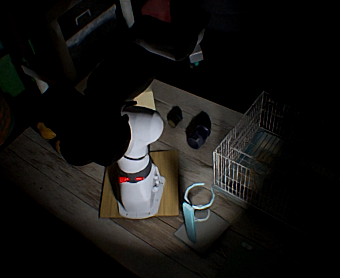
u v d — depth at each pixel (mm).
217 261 1128
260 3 2987
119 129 733
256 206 1147
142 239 1209
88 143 725
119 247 1197
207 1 2999
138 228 1238
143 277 1120
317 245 1087
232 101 2694
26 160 1499
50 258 2032
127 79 740
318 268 1068
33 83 2116
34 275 1970
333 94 2616
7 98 2027
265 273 1061
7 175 1456
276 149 1355
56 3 1062
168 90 1678
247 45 3124
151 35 982
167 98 1643
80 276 1943
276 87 2660
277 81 2701
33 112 2197
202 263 1130
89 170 1427
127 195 1231
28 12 1084
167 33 970
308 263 1083
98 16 1313
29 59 1376
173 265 1136
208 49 3145
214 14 3039
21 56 1900
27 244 2061
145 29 983
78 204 1327
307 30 3185
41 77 1369
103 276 1931
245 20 3027
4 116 1611
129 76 745
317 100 2601
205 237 1175
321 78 2749
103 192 1340
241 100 2689
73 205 1327
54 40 1147
